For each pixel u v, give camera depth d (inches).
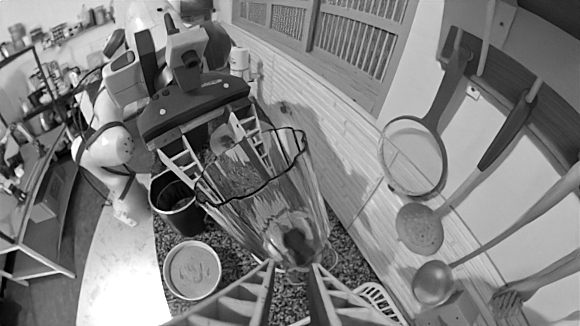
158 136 6.30
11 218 15.42
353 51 18.24
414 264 13.96
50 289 24.94
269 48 28.17
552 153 3.83
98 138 14.67
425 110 10.80
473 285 8.73
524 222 5.13
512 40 4.32
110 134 15.30
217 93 7.66
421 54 9.57
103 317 13.15
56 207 37.78
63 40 36.45
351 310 2.11
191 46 5.41
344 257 20.62
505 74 5.16
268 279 2.94
